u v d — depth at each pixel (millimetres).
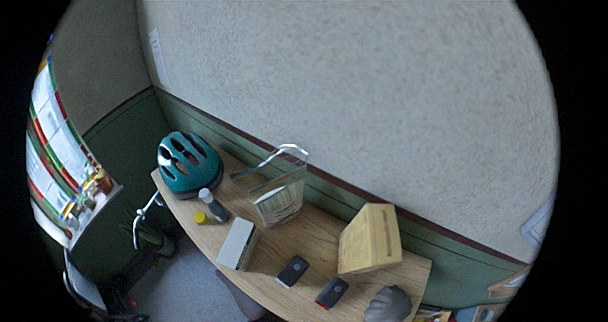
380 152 203
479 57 61
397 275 239
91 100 419
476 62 67
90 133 471
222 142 507
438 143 142
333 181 294
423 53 104
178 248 1240
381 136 189
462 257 174
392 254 154
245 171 377
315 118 237
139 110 804
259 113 307
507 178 74
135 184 920
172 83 526
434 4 64
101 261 476
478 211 126
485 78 67
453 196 154
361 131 204
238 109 341
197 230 323
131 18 414
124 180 814
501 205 87
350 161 245
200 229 326
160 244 1064
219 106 385
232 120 385
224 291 1004
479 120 92
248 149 420
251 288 239
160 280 904
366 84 163
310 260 290
